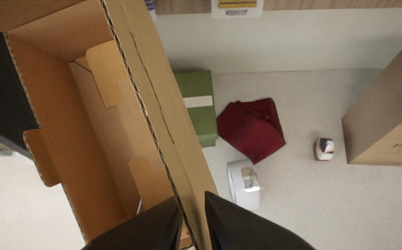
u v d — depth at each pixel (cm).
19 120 41.3
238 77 76.5
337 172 66.3
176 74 67.4
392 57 72.0
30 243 62.7
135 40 14.9
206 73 67.2
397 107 48.6
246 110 71.5
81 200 29.7
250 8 50.7
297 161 67.5
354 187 64.9
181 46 67.2
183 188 12.8
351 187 64.9
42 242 62.7
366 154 60.5
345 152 68.0
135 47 14.8
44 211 65.2
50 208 65.4
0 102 37.5
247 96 74.3
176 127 17.3
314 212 63.2
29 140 24.9
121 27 12.5
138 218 10.3
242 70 76.2
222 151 69.0
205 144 67.5
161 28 61.9
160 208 11.4
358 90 73.9
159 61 21.4
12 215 65.1
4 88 38.3
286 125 71.0
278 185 65.6
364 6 55.0
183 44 66.6
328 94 73.7
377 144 55.3
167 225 9.7
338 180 65.6
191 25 61.3
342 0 53.7
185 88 66.0
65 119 33.1
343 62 73.8
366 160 63.9
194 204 13.8
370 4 54.5
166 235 9.6
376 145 55.8
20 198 66.5
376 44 67.5
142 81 12.6
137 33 16.0
